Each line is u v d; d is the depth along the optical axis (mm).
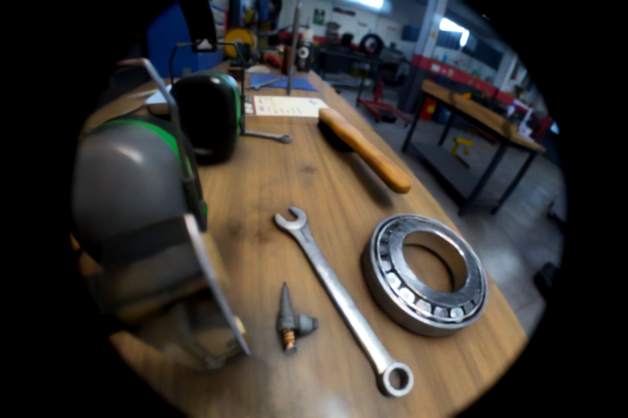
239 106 245
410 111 4451
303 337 130
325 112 367
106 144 75
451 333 135
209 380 99
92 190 75
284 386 105
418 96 4304
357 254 191
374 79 7831
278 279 160
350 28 6987
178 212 105
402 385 112
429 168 2463
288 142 335
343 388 109
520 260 1493
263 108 444
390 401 104
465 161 2802
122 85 458
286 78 755
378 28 7089
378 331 140
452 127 4545
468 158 3105
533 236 1808
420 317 131
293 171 274
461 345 134
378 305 156
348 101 4240
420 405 102
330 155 323
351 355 125
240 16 1766
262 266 166
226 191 226
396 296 146
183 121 220
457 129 4528
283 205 224
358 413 98
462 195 1784
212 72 208
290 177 263
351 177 286
